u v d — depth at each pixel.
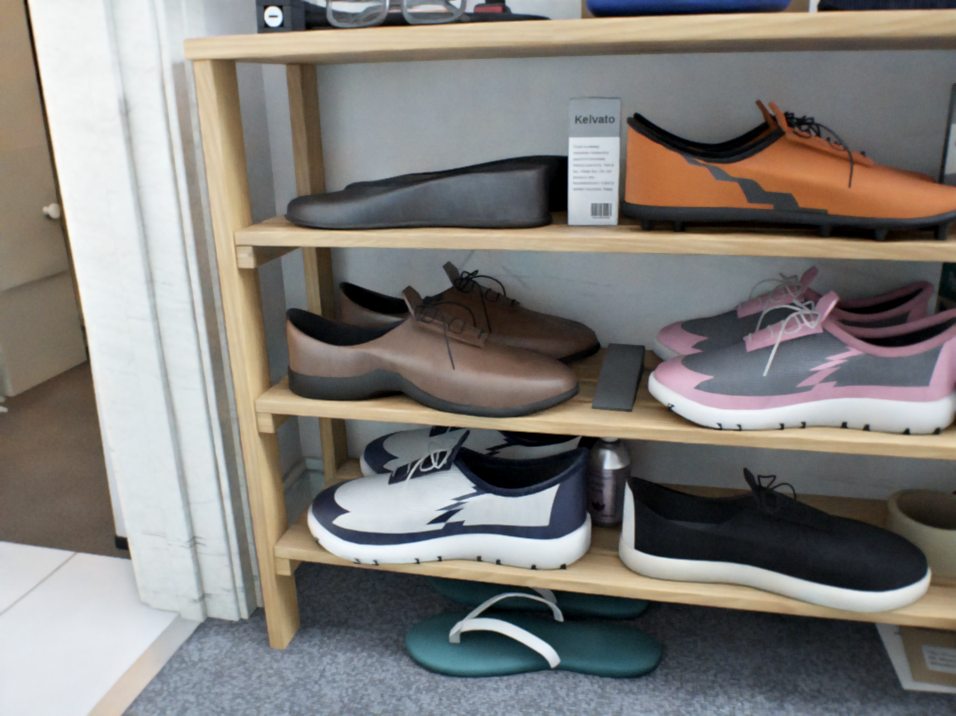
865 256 0.610
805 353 0.668
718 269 0.874
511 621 0.894
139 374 0.824
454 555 0.798
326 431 0.981
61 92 0.751
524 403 0.716
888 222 0.594
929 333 0.691
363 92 0.898
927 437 0.659
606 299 0.913
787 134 0.620
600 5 0.603
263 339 0.793
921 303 0.737
